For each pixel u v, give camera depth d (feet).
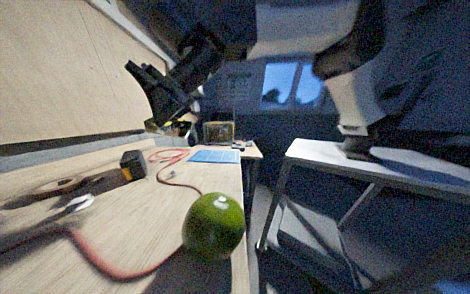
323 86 6.045
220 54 0.662
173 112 0.619
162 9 0.487
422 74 3.941
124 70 1.139
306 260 1.531
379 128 0.918
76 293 0.284
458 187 0.587
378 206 3.131
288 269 1.828
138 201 0.597
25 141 0.623
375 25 0.574
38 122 0.661
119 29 1.073
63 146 0.841
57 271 0.325
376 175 0.758
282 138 7.536
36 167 0.699
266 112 6.887
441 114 3.535
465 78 3.188
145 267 0.334
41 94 0.666
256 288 1.624
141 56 1.327
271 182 4.286
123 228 0.451
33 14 0.628
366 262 1.918
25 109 0.618
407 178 0.680
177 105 0.635
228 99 6.778
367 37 0.594
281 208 2.408
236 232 0.306
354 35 0.598
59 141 0.821
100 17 0.925
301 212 2.021
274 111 6.814
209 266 0.336
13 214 0.516
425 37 4.316
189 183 0.761
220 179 0.810
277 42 0.615
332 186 4.041
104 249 0.379
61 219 0.491
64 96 0.755
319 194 3.618
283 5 4.814
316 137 7.245
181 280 0.307
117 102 1.088
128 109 1.201
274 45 0.637
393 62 5.179
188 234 0.301
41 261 0.348
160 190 0.687
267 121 7.131
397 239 2.282
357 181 4.342
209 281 0.306
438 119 3.575
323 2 4.654
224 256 0.285
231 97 6.708
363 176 0.803
